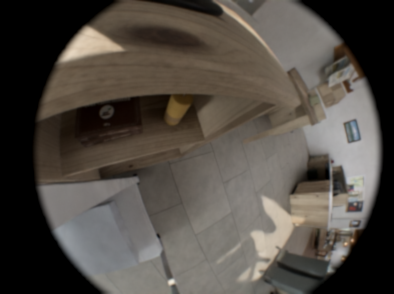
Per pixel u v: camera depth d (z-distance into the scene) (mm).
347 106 1523
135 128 274
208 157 947
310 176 2397
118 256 259
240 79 64
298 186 1680
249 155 1220
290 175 1764
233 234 909
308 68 567
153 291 429
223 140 1068
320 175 2288
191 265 651
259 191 1201
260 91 88
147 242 411
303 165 2382
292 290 503
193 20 51
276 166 1511
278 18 212
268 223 1202
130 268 435
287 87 123
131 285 376
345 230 2854
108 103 229
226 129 336
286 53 425
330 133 2154
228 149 1077
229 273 780
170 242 639
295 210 1523
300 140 2612
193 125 436
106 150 264
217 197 910
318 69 568
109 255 240
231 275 783
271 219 1248
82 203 57
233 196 996
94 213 265
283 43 350
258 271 958
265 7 174
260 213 1149
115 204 374
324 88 852
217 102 338
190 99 286
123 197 415
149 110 358
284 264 894
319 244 2349
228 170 1026
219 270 744
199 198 830
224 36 65
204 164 914
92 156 237
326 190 1104
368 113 1016
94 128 202
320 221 1107
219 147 1027
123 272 396
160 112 378
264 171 1319
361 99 1099
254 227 1062
